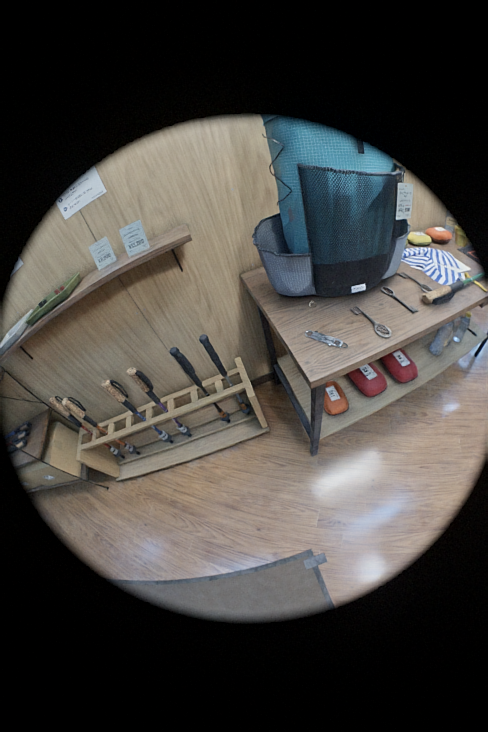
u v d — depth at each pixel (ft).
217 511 3.135
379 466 2.945
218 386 3.158
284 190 1.362
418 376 2.954
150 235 2.020
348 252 1.403
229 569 2.488
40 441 2.599
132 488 3.656
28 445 2.616
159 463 3.732
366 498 2.710
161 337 3.033
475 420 2.710
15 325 1.895
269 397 4.277
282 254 1.631
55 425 3.259
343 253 1.420
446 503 2.161
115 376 3.251
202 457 3.808
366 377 2.953
